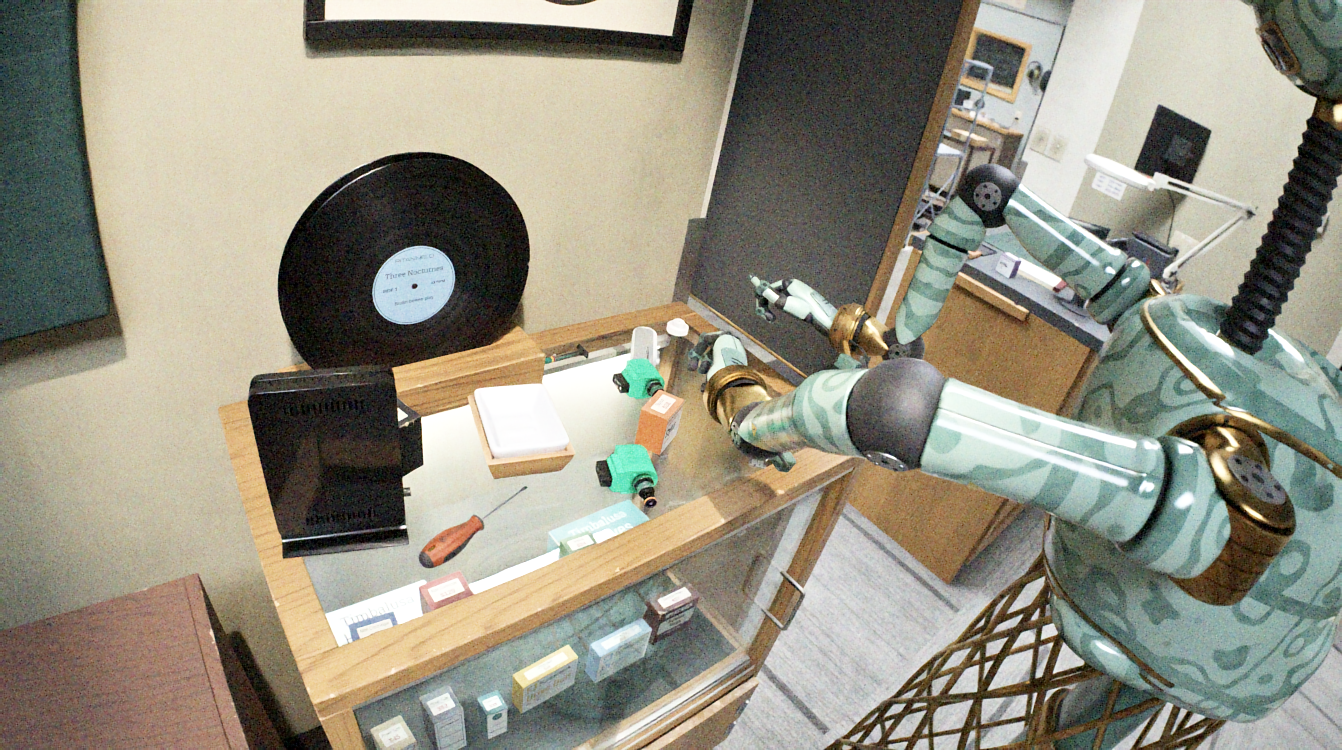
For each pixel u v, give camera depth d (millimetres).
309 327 664
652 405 786
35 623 526
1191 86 1990
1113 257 601
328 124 643
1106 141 2342
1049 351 1562
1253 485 296
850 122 858
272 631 963
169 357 652
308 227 603
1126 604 454
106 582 715
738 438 601
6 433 542
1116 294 598
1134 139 2244
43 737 428
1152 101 2138
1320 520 325
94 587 705
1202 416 362
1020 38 5640
